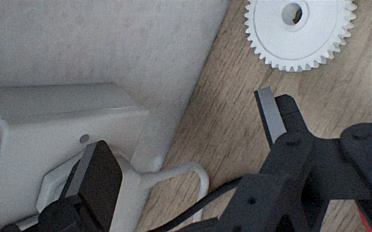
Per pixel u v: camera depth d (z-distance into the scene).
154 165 0.346
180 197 0.336
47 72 0.218
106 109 0.220
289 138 0.121
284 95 0.156
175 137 0.334
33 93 0.209
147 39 0.256
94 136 0.216
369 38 0.227
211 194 0.301
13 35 0.193
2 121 0.178
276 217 0.097
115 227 0.360
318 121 0.251
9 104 0.192
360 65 0.232
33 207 0.214
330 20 0.225
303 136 0.122
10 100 0.195
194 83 0.319
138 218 0.380
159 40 0.264
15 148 0.183
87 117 0.206
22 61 0.204
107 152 0.176
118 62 0.250
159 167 0.354
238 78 0.288
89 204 0.147
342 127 0.241
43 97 0.209
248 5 0.257
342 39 0.226
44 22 0.200
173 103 0.314
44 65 0.214
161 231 0.304
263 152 0.279
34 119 0.187
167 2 0.250
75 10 0.208
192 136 0.321
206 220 0.110
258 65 0.276
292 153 0.117
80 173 0.155
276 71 0.267
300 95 0.257
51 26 0.204
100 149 0.170
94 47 0.230
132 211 0.365
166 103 0.308
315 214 0.121
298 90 0.258
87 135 0.211
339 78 0.240
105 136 0.222
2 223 0.205
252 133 0.284
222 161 0.303
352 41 0.233
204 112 0.311
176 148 0.334
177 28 0.269
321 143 0.124
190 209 0.309
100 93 0.236
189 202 0.329
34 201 0.212
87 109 0.215
